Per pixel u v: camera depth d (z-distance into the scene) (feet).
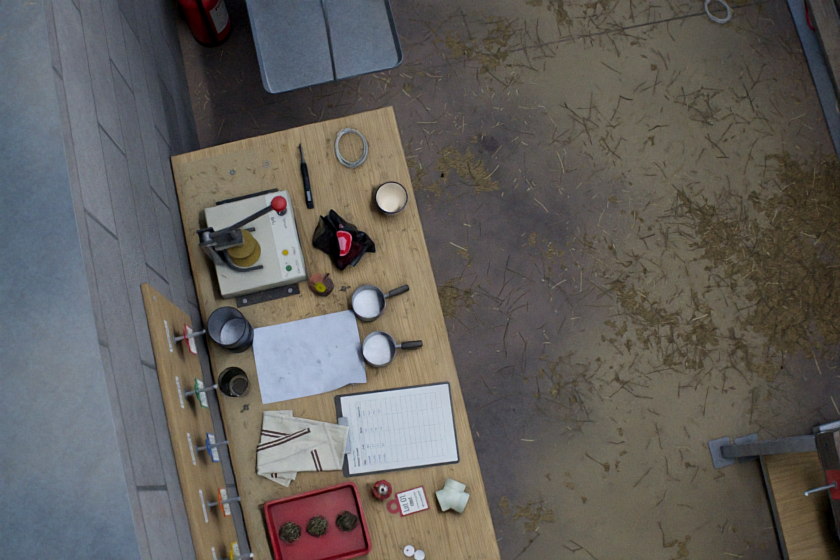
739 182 13.102
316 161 10.190
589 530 12.408
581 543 12.383
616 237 12.969
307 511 9.660
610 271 12.901
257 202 9.867
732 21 13.447
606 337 12.772
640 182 13.082
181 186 10.134
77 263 5.931
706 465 12.543
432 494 9.709
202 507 7.527
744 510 12.463
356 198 10.137
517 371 12.696
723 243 12.961
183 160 10.176
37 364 5.837
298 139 10.222
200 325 9.886
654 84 13.289
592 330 12.785
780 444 10.520
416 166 13.072
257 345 9.877
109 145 7.405
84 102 6.853
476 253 12.915
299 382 9.851
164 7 12.389
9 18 6.162
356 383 9.861
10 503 5.713
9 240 5.947
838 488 9.082
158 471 6.652
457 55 13.309
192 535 7.155
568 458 12.539
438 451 9.758
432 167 13.077
